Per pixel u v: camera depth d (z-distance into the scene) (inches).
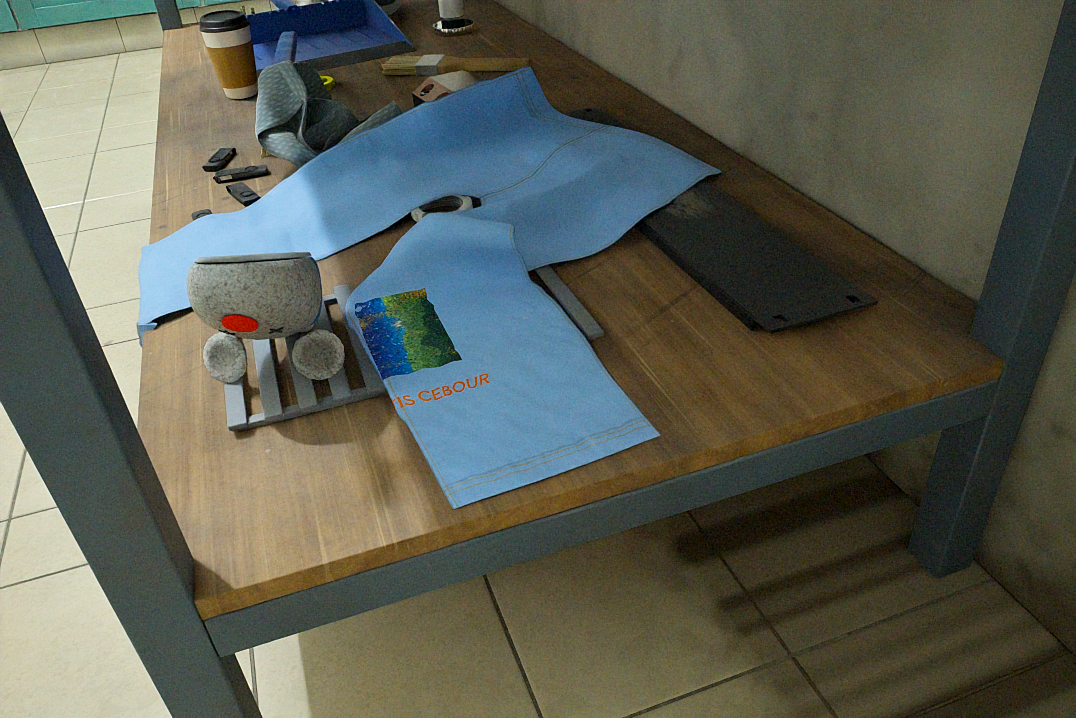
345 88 46.32
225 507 19.52
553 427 21.07
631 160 33.19
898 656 25.26
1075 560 24.07
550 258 27.71
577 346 23.46
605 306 25.87
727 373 22.67
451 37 54.22
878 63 26.78
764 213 30.53
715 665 25.37
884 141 27.39
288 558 18.10
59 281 13.42
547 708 24.53
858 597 27.11
